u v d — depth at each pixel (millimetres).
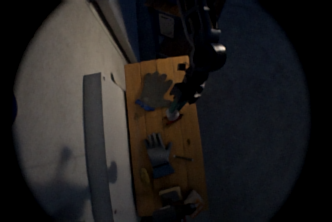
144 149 746
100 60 709
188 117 749
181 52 1577
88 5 576
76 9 488
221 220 1474
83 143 491
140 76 797
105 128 512
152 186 720
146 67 800
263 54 1670
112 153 545
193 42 321
